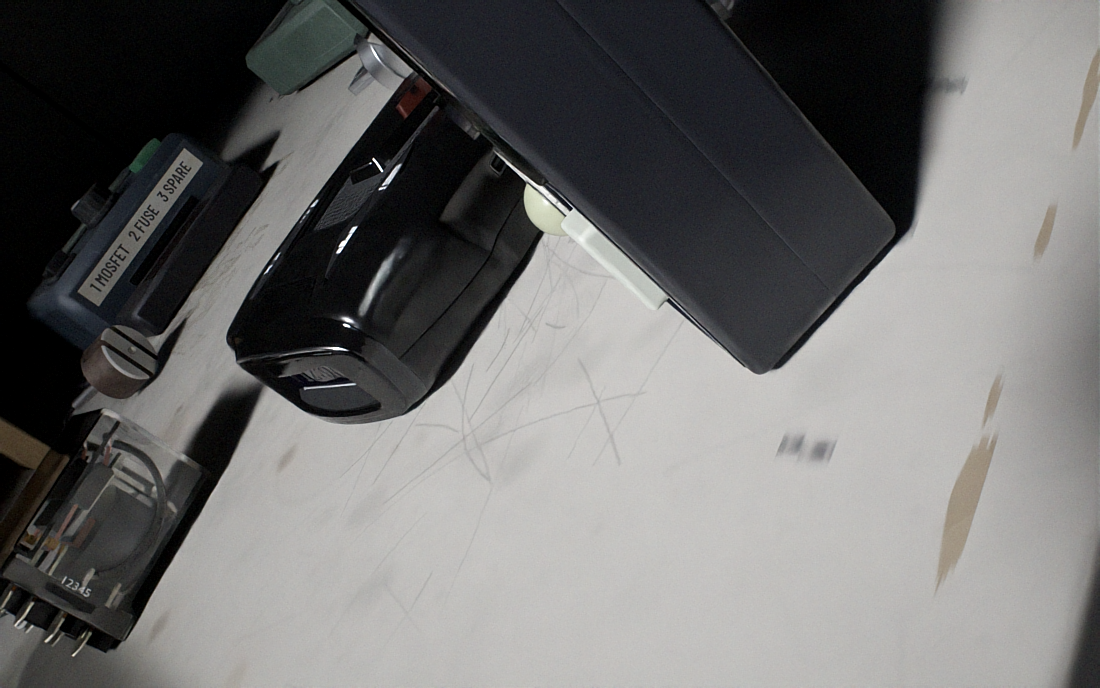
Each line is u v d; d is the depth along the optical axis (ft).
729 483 0.454
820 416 0.439
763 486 0.438
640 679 0.421
